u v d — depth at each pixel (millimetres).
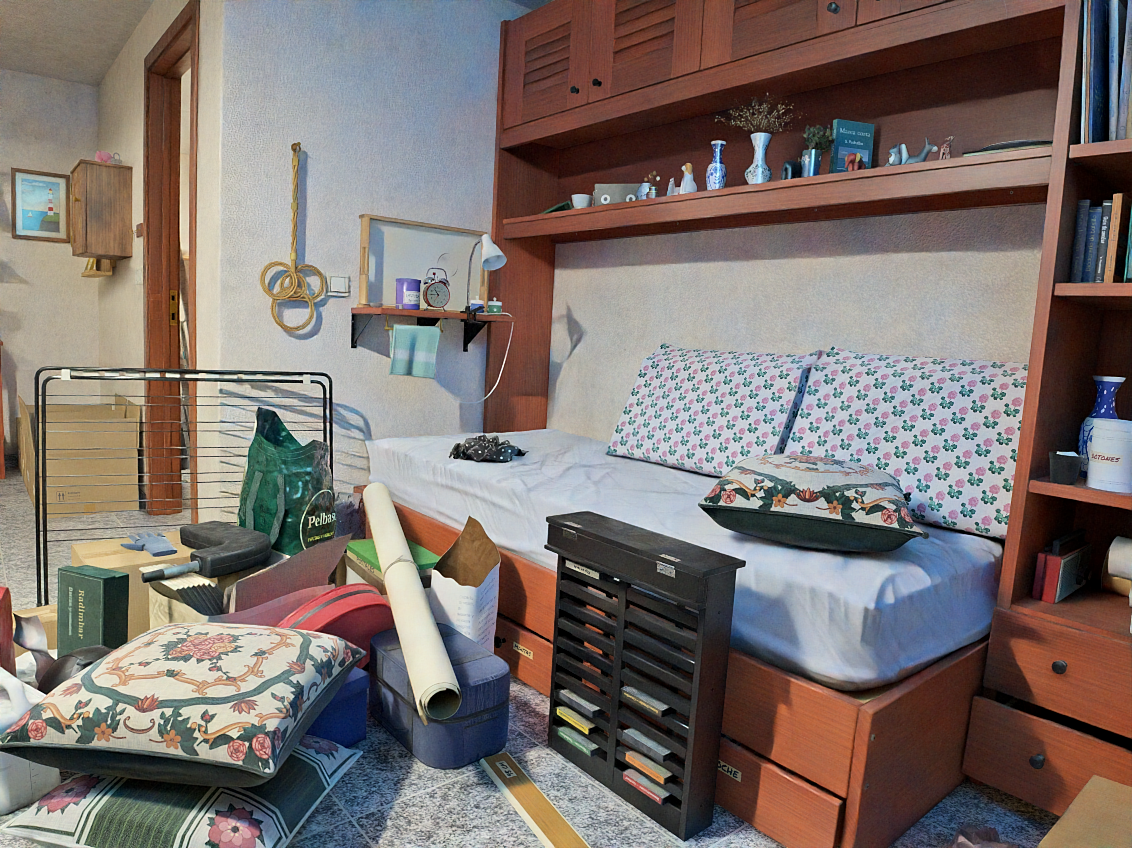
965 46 1858
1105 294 1381
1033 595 1572
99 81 4209
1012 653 1516
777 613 1414
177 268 3347
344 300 2717
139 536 2150
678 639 1366
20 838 1256
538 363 3289
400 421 2932
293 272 2552
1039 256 1821
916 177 1768
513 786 1505
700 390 2397
